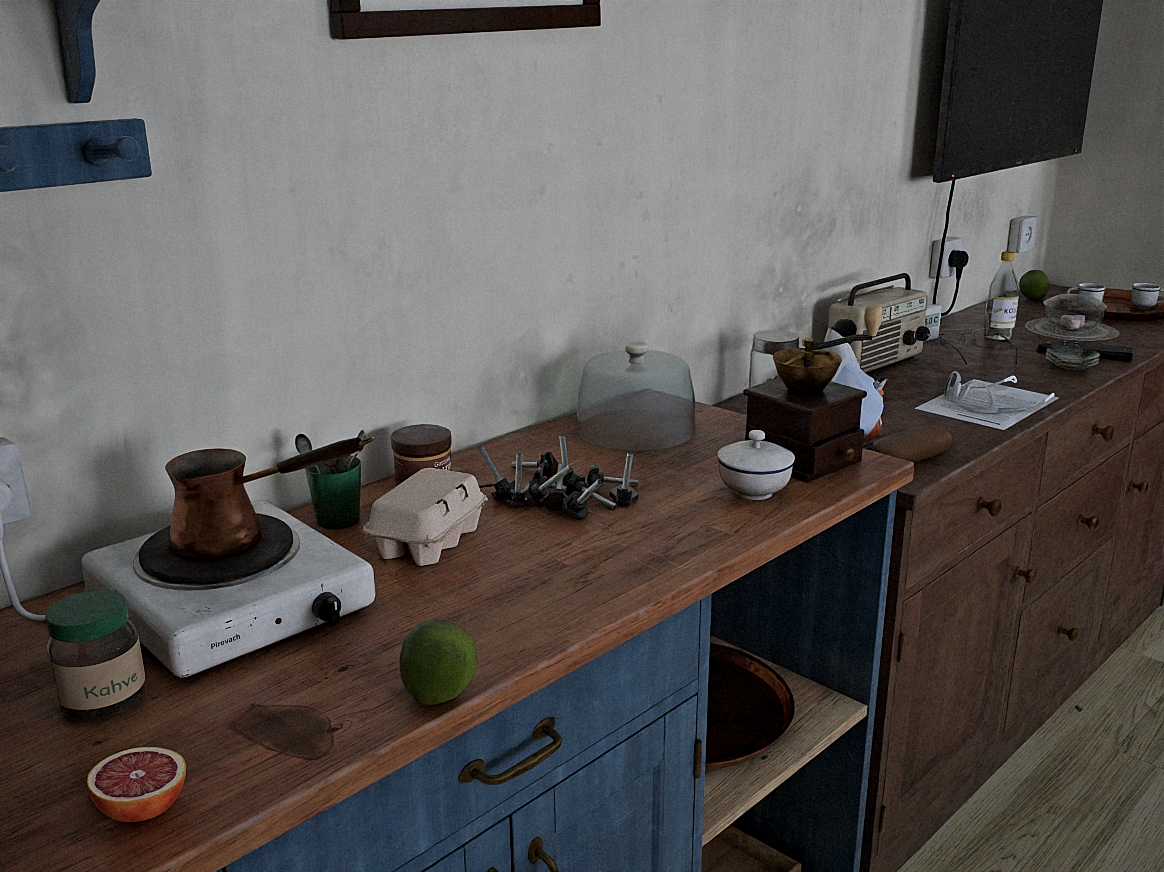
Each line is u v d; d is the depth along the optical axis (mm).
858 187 2233
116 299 1207
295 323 1376
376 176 1410
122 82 1158
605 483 1490
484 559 1282
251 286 1320
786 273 2122
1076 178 2857
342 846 964
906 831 1999
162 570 1105
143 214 1207
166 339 1259
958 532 1839
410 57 1403
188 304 1269
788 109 1999
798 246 2129
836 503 1424
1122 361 2278
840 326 1819
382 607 1178
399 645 1106
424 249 1492
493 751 1079
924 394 2087
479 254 1563
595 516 1391
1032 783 2260
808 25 1981
